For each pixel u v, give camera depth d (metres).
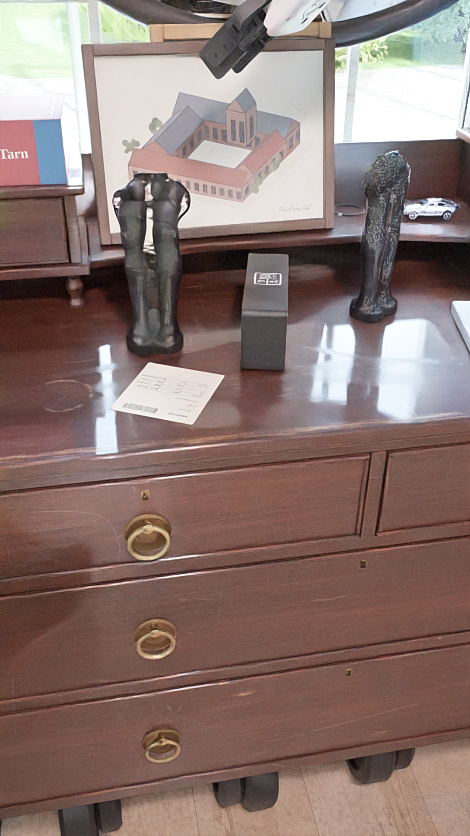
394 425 0.728
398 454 0.760
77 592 0.784
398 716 1.008
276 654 0.895
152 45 0.877
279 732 0.978
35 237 0.873
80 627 0.811
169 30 0.888
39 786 0.945
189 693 0.903
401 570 0.857
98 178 0.912
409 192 1.111
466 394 0.775
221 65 0.745
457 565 0.870
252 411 0.745
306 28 0.922
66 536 0.742
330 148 0.964
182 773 0.986
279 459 0.740
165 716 0.918
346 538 0.809
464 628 0.934
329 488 0.772
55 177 0.837
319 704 0.962
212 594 0.822
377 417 0.738
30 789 0.945
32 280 1.001
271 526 0.785
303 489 0.766
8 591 0.766
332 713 0.977
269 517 0.778
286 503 0.772
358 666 0.935
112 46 0.867
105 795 0.981
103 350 0.844
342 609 0.874
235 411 0.744
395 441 0.755
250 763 1.002
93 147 0.899
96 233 0.983
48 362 0.821
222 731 0.954
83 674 0.851
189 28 0.892
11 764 0.912
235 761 0.994
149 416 0.735
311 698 0.952
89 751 0.926
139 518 0.744
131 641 0.837
